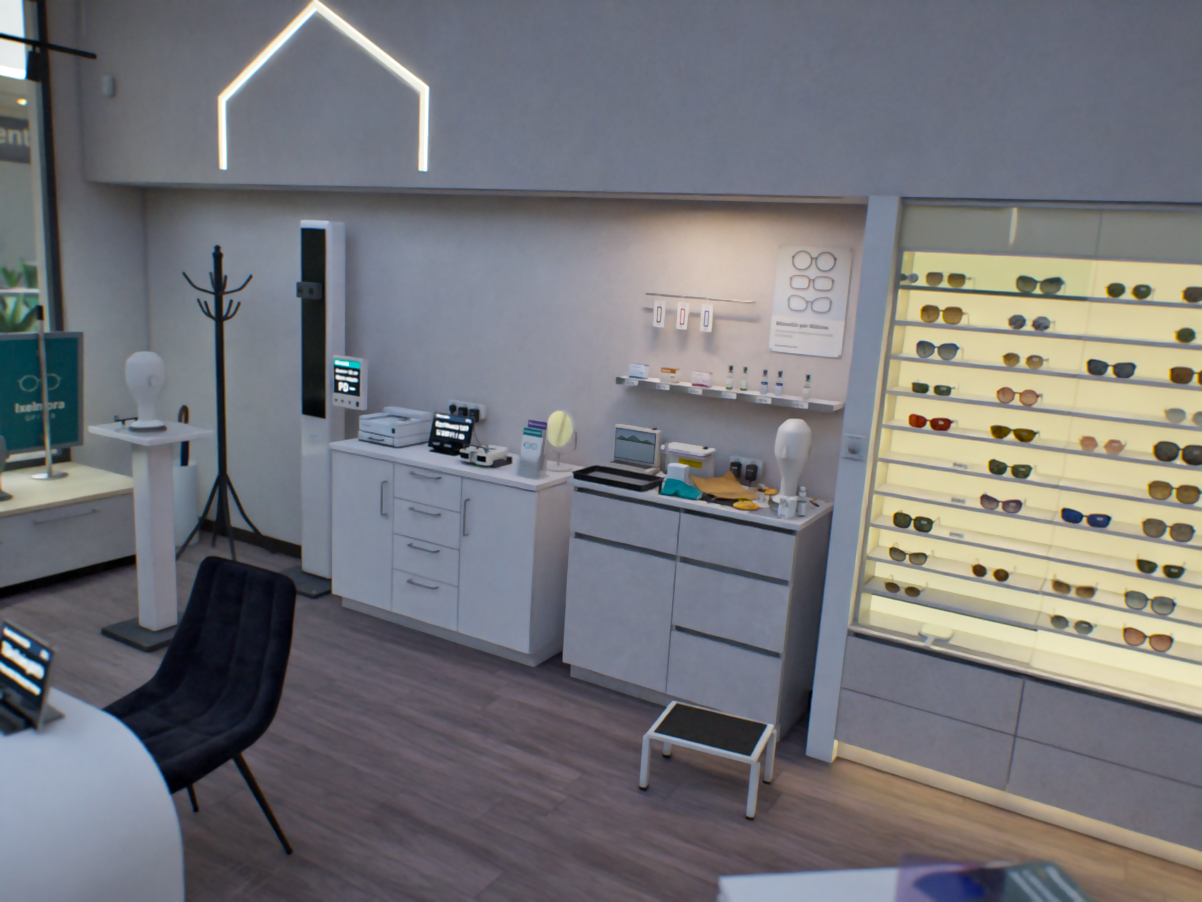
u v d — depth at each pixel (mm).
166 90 4940
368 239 4870
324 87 4383
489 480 4107
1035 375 3216
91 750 1964
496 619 4217
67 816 1842
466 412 4639
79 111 5326
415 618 4469
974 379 3317
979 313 3278
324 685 3929
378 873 2770
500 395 4586
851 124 3206
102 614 4515
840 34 3182
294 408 5334
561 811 3137
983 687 3225
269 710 2637
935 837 3121
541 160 3846
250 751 3387
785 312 3796
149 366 4024
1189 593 3078
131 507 5105
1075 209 2940
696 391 3901
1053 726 3128
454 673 4115
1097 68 2822
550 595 4234
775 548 3501
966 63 3000
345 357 4759
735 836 3058
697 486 3837
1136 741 3007
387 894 2682
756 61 3340
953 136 3050
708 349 3995
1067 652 3292
